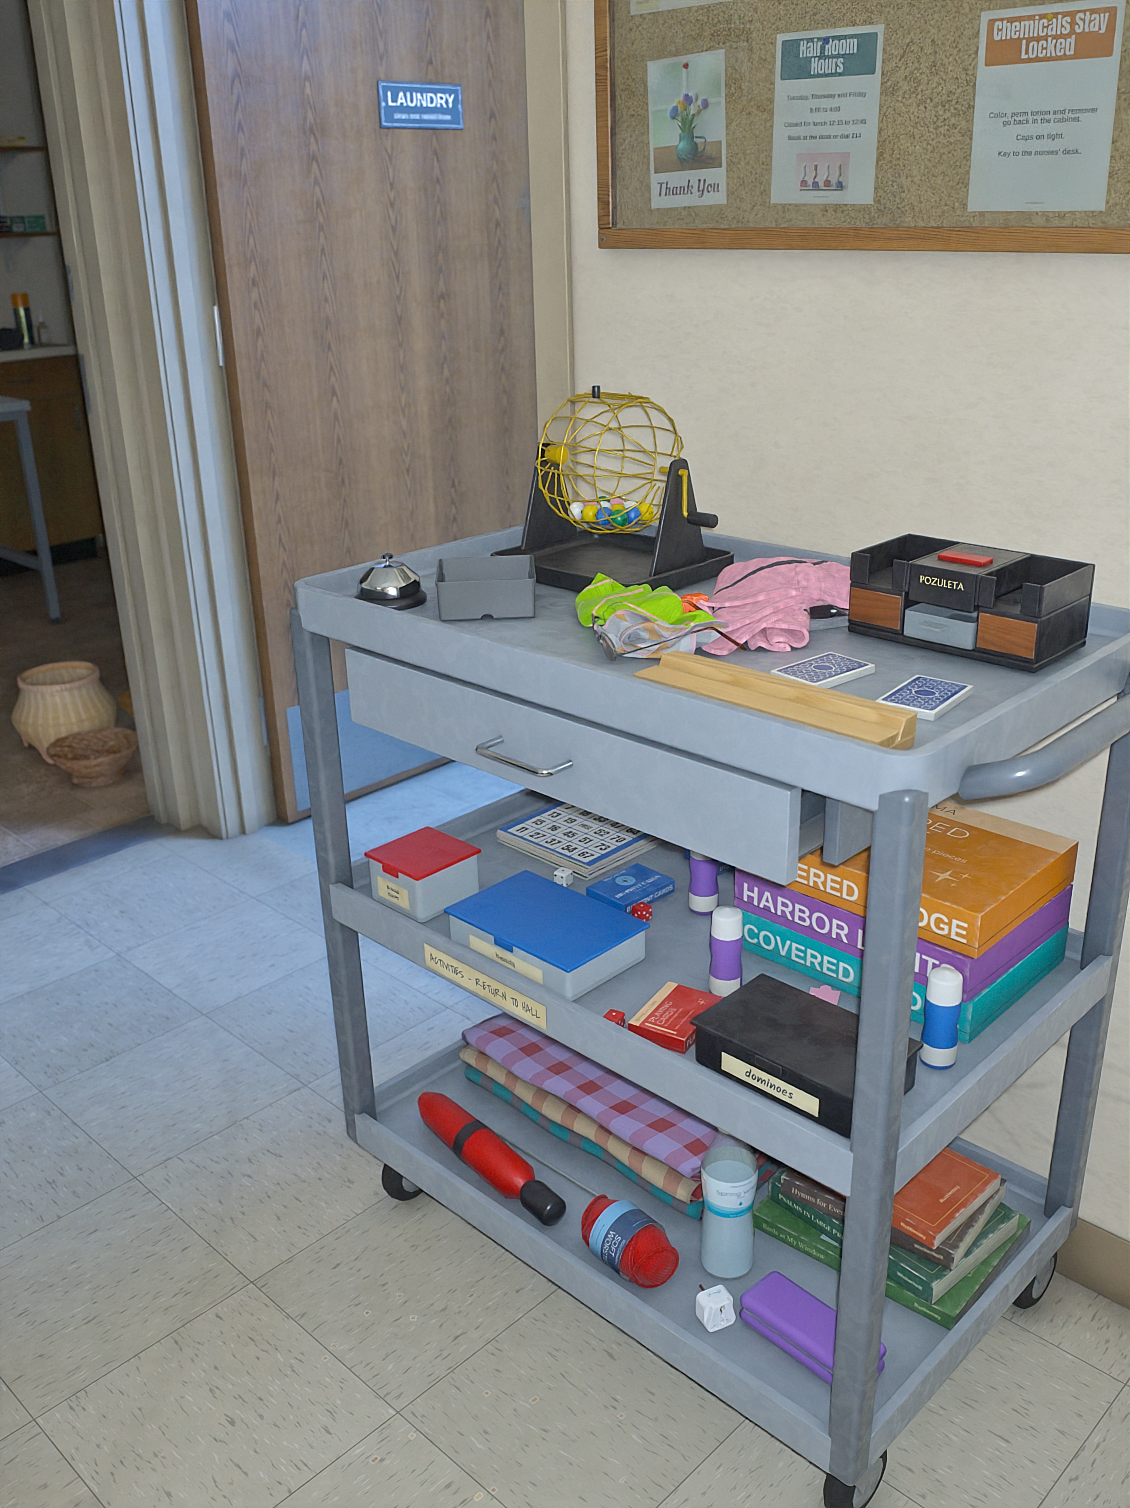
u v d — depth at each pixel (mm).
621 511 1580
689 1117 1669
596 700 1228
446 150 2903
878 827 1045
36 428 5153
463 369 3093
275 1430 1535
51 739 3412
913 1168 1203
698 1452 1495
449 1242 1816
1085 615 1310
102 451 2765
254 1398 1578
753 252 1610
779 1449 1496
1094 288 1342
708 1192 1503
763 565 1446
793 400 1632
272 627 2891
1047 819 1557
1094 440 1388
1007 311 1412
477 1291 1731
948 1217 1485
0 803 3223
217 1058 2226
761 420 1674
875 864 1058
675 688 1169
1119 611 1360
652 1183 1640
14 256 5110
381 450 2983
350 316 2835
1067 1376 1577
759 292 1621
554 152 1763
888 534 1595
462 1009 2348
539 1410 1554
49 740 3413
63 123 2525
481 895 1588
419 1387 1589
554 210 1793
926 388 1504
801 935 1479
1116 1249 1657
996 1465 1467
